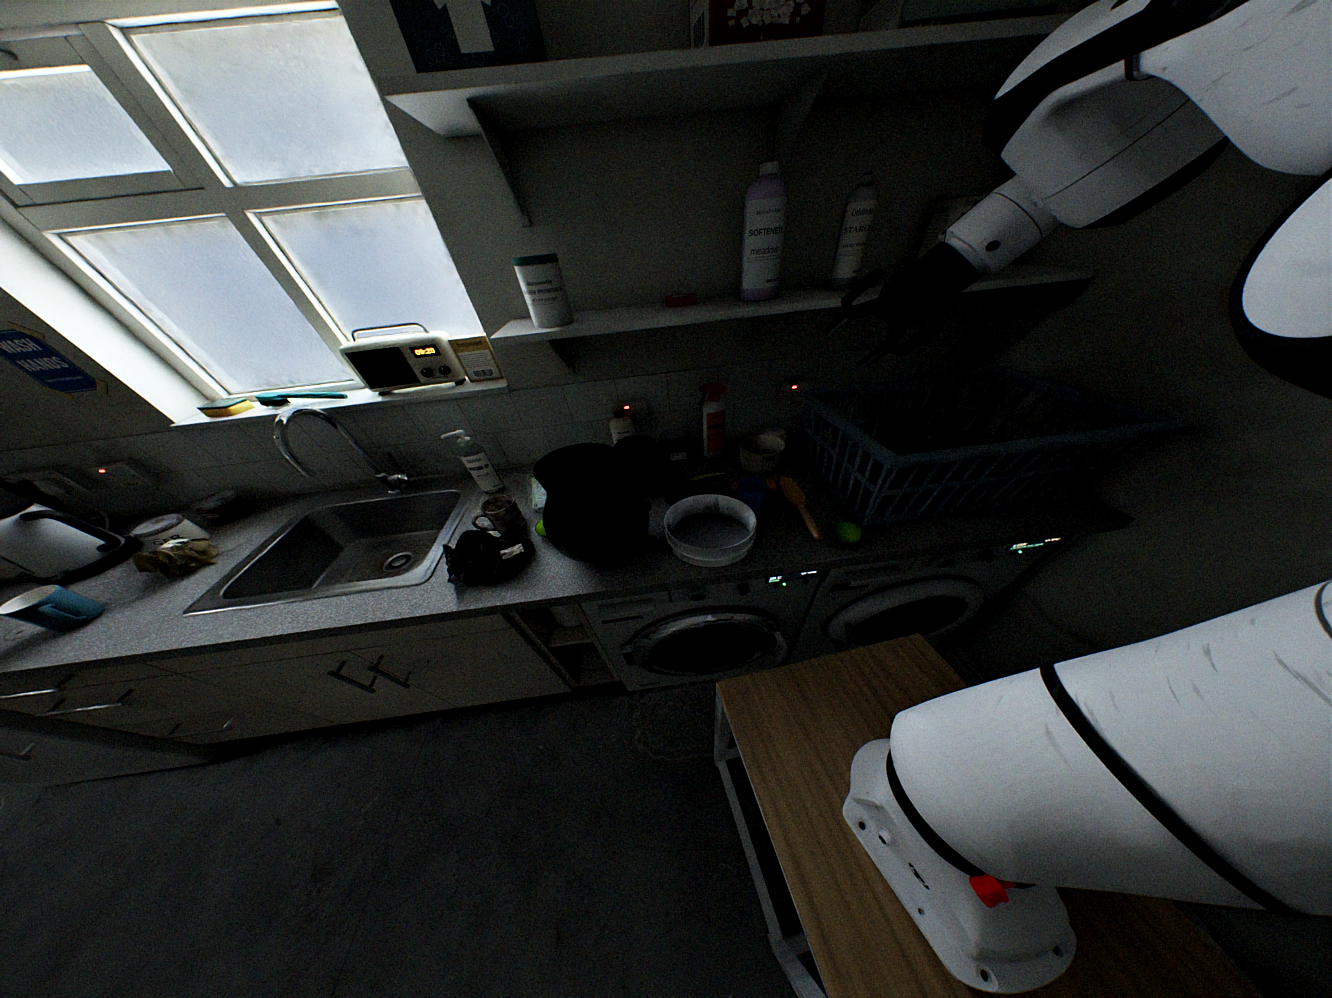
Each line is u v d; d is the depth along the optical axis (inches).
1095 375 30.54
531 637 37.47
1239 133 7.31
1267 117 6.71
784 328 37.73
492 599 28.64
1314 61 5.96
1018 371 35.10
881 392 36.44
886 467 26.03
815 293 30.59
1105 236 28.41
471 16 18.79
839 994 13.48
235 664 33.09
